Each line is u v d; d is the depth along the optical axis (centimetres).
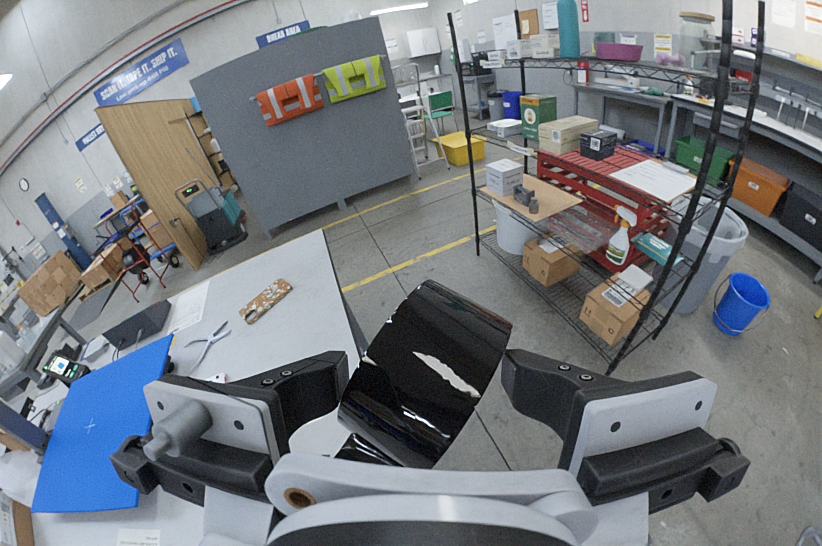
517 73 390.9
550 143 94.8
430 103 365.5
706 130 170.2
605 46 55.8
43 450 35.2
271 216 283.4
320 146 260.1
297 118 237.1
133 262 260.4
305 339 56.5
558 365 9.7
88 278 331.4
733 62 108.8
